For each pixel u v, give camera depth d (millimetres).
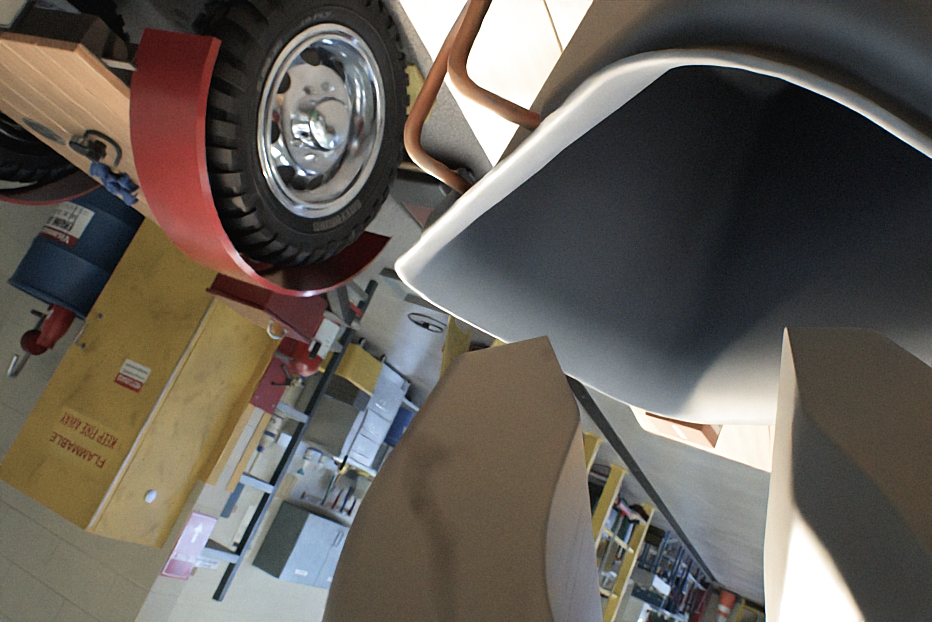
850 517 95
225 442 3683
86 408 3442
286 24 1694
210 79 1534
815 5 116
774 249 278
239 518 6779
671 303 317
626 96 142
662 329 315
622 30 146
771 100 328
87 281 3871
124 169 2276
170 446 3458
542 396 113
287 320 2740
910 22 116
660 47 133
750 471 4989
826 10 116
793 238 270
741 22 121
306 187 1974
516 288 304
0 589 3793
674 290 318
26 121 2234
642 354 315
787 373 119
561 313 308
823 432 97
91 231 3879
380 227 3609
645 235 317
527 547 87
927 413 98
